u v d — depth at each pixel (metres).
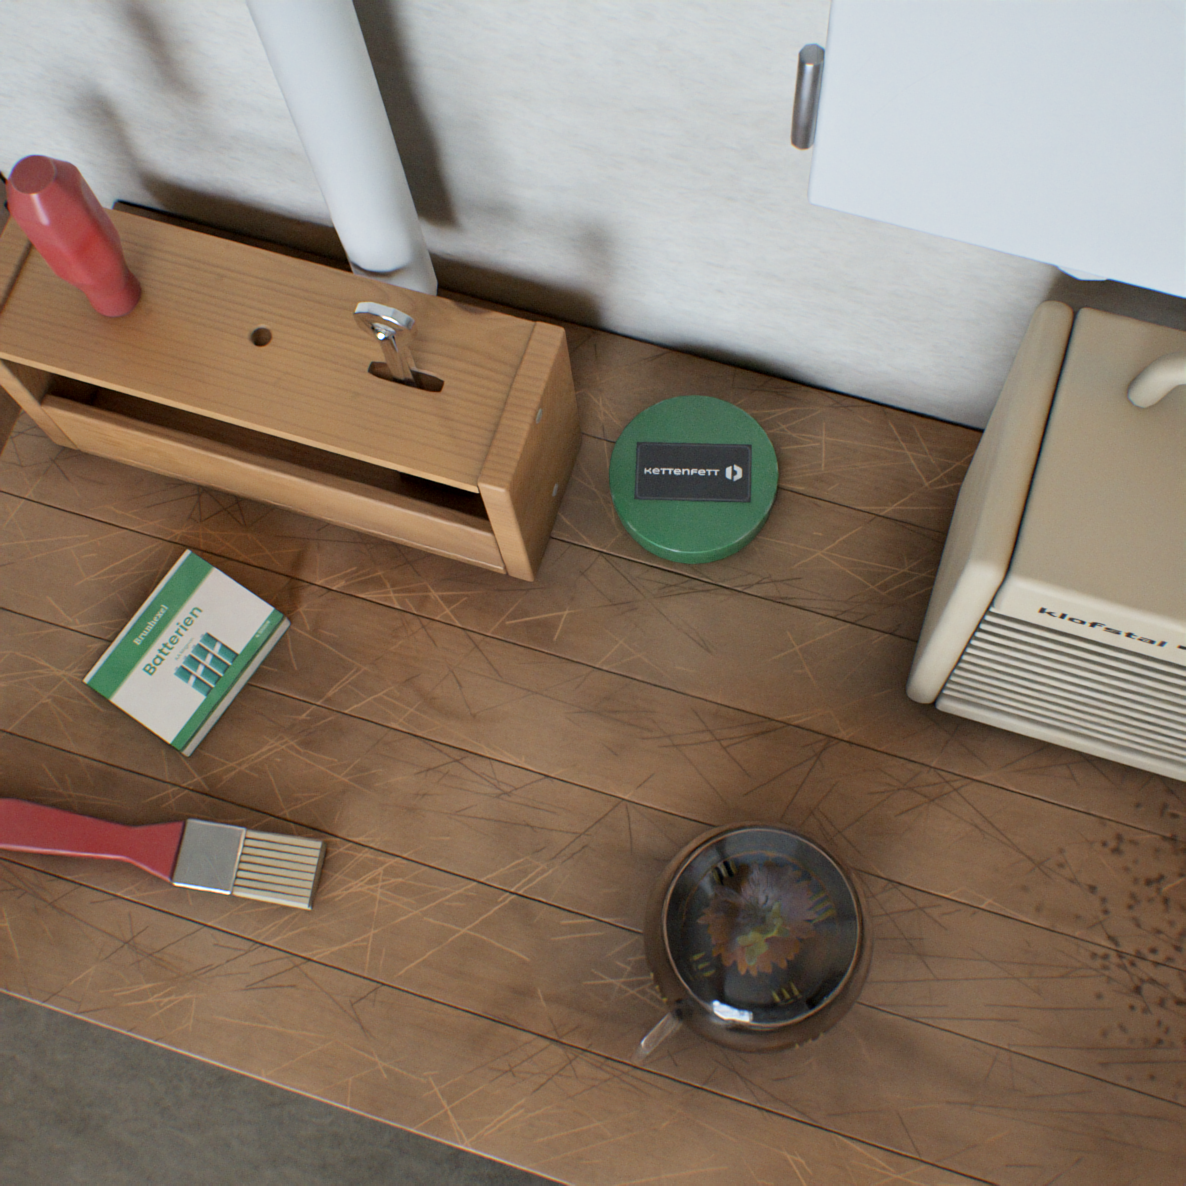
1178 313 0.709
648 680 0.839
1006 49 0.405
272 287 0.774
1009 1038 0.779
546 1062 0.786
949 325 0.779
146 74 0.794
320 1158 1.590
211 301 0.773
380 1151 1.589
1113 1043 0.776
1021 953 0.790
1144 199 0.444
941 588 0.751
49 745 0.845
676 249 0.793
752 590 0.850
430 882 0.814
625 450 0.851
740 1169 0.768
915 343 0.806
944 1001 0.785
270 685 0.848
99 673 0.836
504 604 0.854
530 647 0.848
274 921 0.813
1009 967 0.788
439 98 0.732
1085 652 0.678
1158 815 0.806
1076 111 0.419
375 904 0.813
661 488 0.843
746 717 0.831
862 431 0.872
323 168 0.697
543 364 0.751
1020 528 0.631
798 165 0.693
